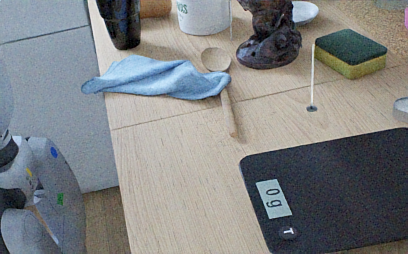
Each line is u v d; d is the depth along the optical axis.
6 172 0.958
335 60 0.784
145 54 0.943
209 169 0.658
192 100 0.794
